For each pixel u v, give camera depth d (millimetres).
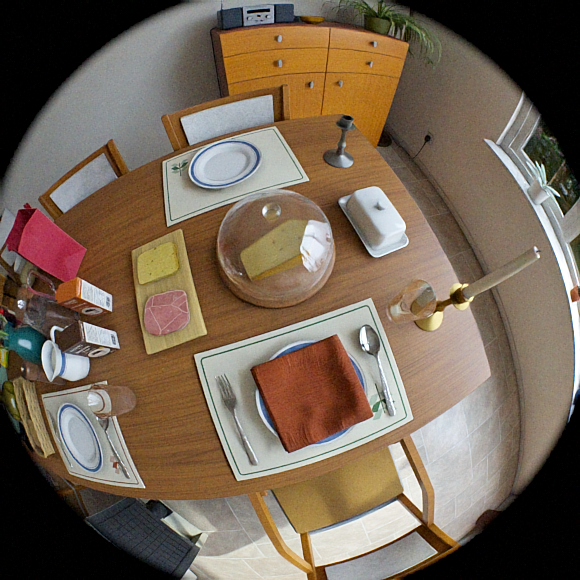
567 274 579
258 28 538
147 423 412
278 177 596
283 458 397
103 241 548
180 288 491
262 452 400
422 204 1510
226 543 807
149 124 1152
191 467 386
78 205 600
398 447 1037
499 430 998
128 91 821
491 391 1100
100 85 629
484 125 827
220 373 448
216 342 472
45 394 393
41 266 369
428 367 455
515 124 596
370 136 1416
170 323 459
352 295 504
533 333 948
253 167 584
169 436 406
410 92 1253
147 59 666
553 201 587
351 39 649
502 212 1026
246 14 485
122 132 1088
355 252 535
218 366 452
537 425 762
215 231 549
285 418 407
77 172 567
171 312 466
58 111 529
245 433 412
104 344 405
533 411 862
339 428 394
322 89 977
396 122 1621
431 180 1569
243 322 485
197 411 427
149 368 450
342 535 844
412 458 459
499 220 1076
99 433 385
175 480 372
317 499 596
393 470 622
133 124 1082
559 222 591
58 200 583
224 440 406
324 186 593
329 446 405
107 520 375
